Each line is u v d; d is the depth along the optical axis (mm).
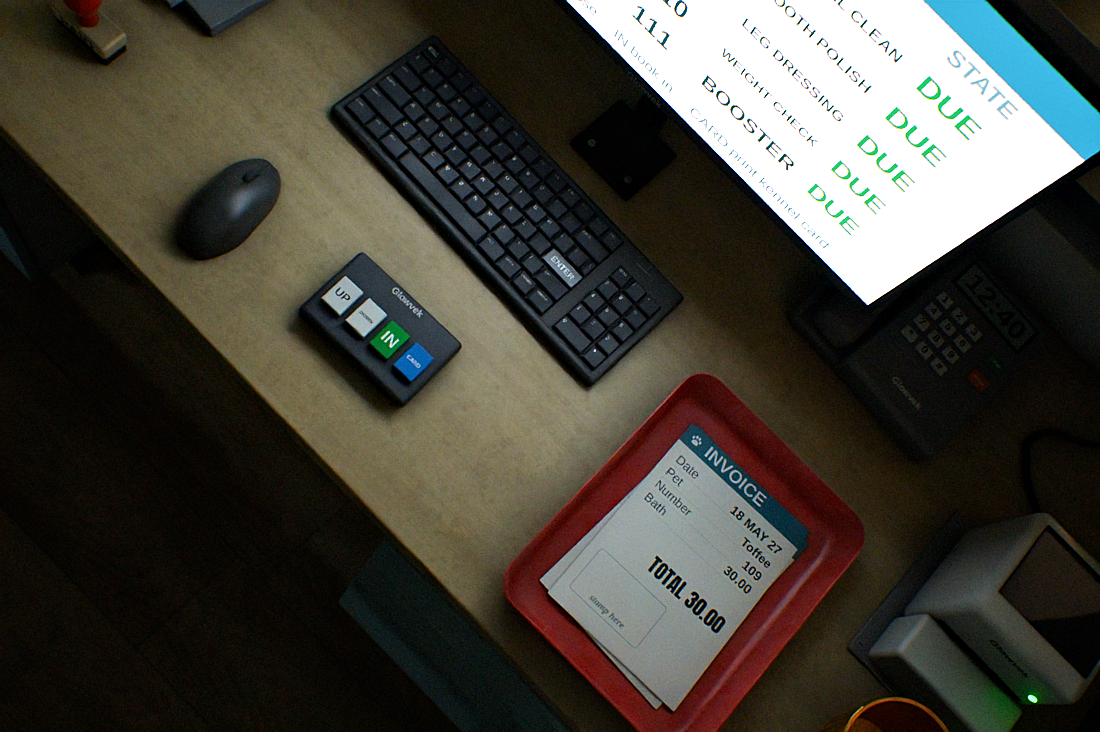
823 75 765
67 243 1575
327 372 970
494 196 1035
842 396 1084
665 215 1093
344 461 952
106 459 1633
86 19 966
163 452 1655
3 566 1561
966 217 759
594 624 957
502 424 994
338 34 1063
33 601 1558
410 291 1009
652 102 1009
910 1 674
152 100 1001
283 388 957
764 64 798
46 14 1000
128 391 1667
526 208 1045
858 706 922
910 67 707
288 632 1626
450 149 1038
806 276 1112
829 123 791
